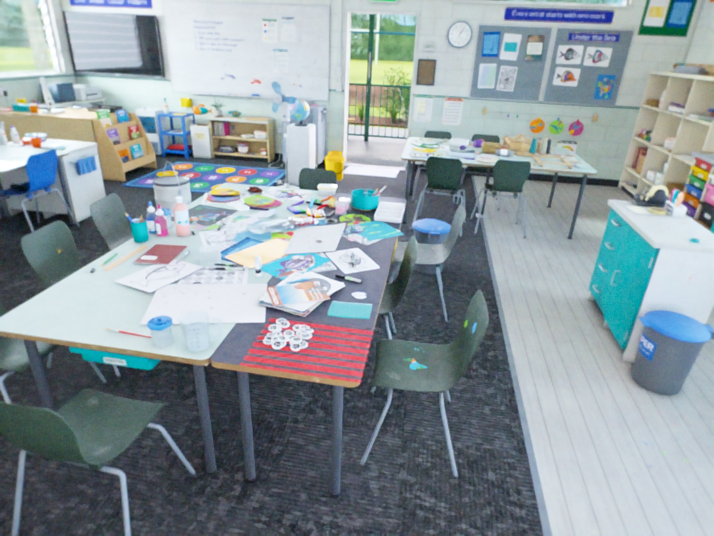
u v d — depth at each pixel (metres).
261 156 6.963
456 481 1.961
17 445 1.465
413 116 6.611
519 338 2.963
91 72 7.075
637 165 6.086
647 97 5.962
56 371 2.494
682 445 2.196
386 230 2.797
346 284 2.151
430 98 6.475
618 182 6.498
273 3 6.324
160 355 1.627
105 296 1.963
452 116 6.522
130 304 1.913
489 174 4.933
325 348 1.689
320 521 1.772
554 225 4.953
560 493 1.928
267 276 2.191
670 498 1.928
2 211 4.452
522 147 4.807
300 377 1.560
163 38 6.761
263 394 2.397
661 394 2.521
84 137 5.642
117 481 1.894
